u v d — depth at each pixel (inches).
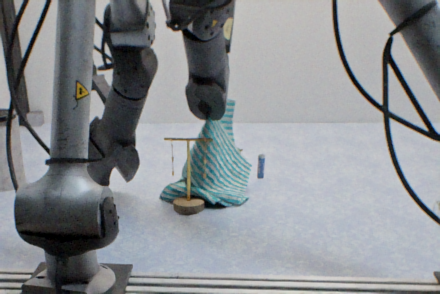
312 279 29.16
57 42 25.63
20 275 30.42
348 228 37.48
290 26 58.12
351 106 61.31
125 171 42.50
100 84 41.21
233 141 44.36
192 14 31.01
